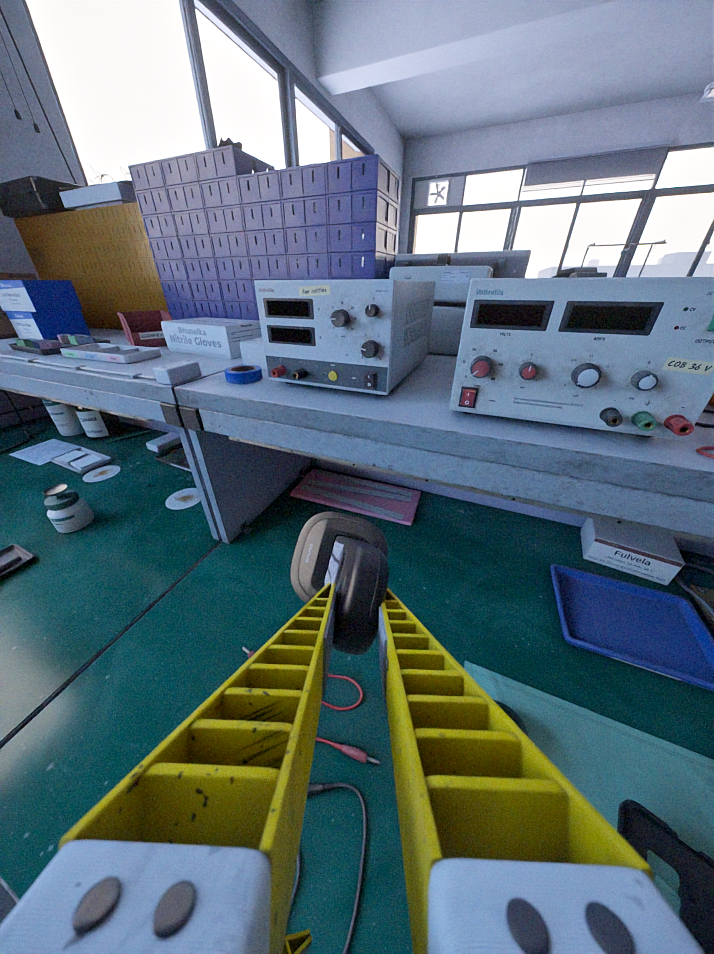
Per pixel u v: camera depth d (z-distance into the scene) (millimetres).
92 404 596
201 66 1740
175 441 1038
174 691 414
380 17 2302
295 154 2568
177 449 1008
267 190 686
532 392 320
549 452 306
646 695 408
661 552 545
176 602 529
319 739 365
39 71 1109
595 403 303
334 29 2426
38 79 1110
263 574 580
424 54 2334
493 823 50
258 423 445
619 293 259
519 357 310
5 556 616
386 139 4115
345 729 378
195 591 548
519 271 758
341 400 422
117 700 405
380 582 131
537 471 321
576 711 393
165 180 766
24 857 294
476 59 2388
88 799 327
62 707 399
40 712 394
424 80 3328
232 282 828
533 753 58
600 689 414
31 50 1082
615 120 3879
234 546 641
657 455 286
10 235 1122
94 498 786
